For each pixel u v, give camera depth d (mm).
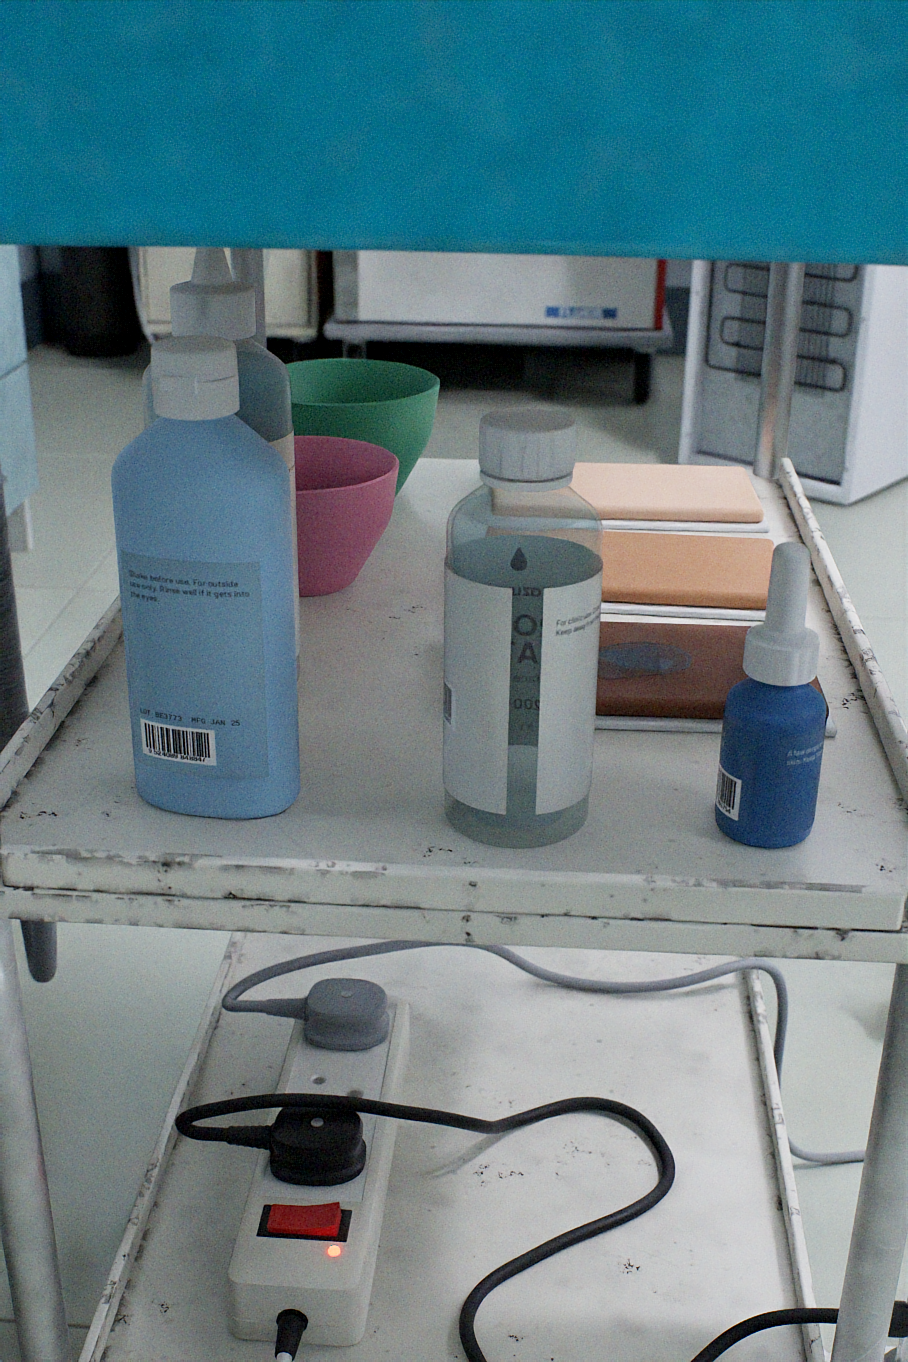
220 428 485
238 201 391
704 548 758
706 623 701
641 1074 871
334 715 609
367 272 2811
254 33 374
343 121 382
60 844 516
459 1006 927
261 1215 717
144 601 504
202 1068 870
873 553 2194
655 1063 880
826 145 376
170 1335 696
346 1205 724
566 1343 696
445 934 486
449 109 379
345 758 576
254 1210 720
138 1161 1051
